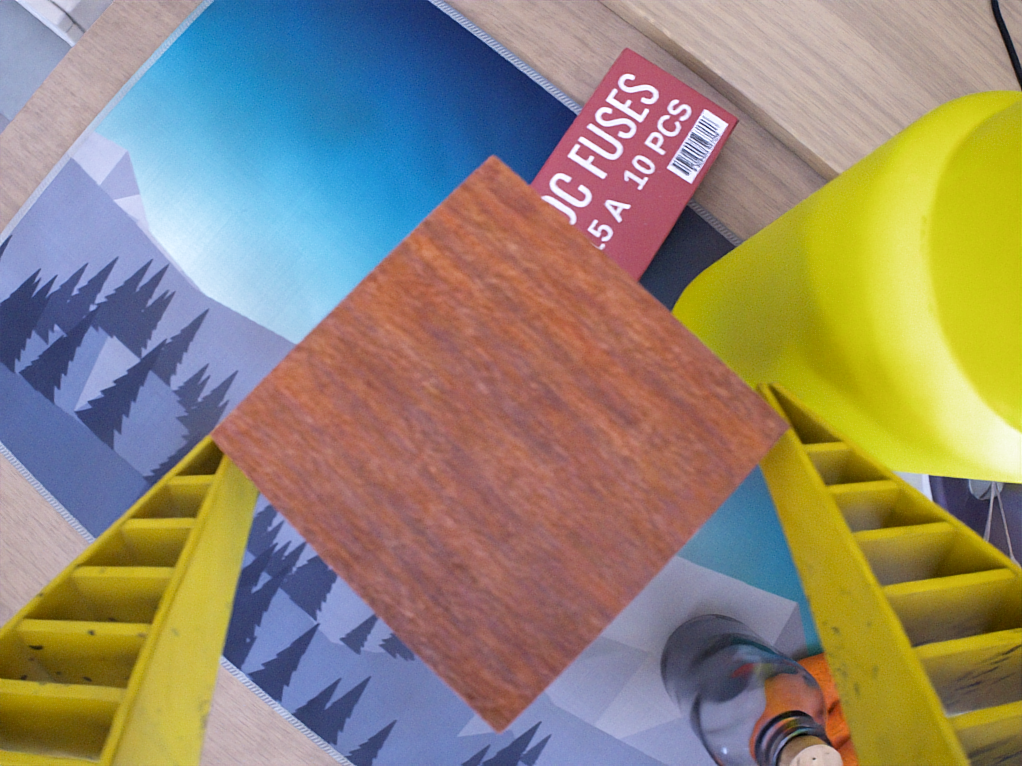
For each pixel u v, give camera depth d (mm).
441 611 117
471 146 286
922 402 118
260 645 272
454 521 119
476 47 288
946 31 287
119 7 286
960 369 112
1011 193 92
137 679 87
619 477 120
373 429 122
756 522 281
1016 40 289
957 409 115
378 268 127
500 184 129
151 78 283
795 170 292
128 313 277
